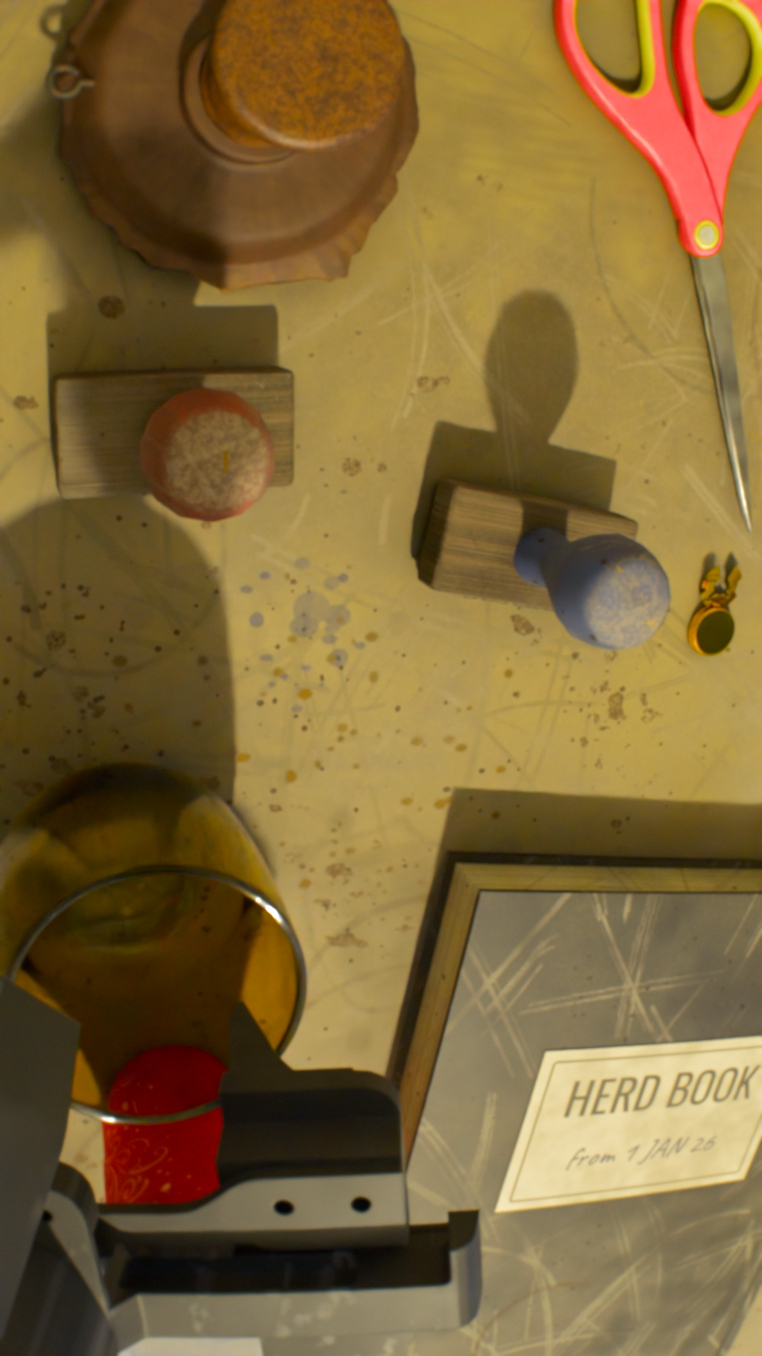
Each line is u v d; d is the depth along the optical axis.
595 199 0.343
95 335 0.310
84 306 0.306
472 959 0.381
